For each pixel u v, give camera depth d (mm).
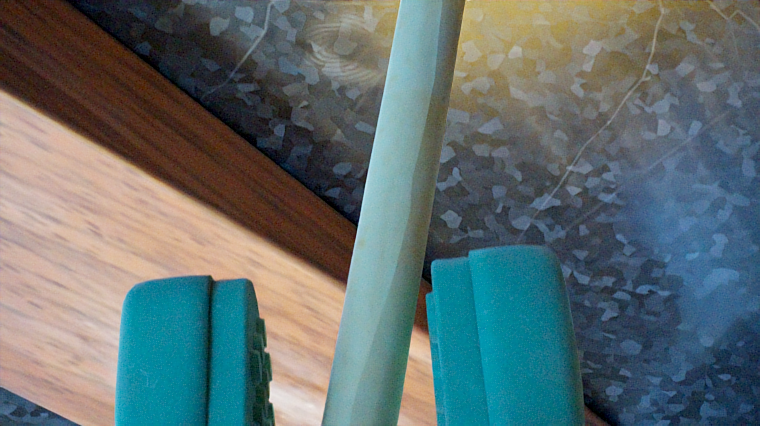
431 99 198
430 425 307
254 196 276
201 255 276
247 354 169
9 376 298
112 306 285
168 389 166
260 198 276
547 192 281
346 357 175
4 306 285
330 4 263
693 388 304
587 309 296
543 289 172
